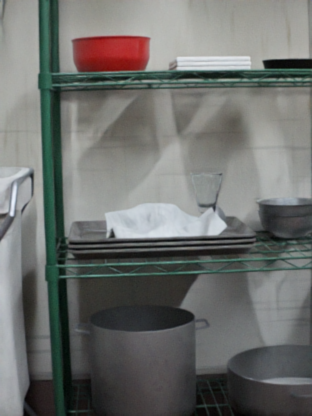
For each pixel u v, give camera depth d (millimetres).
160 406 2015
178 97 2309
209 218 2021
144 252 1944
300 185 2364
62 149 2302
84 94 2289
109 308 2229
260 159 2346
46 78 1823
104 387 2043
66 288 2322
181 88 2283
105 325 2220
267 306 2399
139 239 1933
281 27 2307
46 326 2357
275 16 2302
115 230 2006
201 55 2300
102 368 2039
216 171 2341
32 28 2256
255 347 2411
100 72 1843
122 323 2254
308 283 2400
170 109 2311
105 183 2322
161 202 2340
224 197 2351
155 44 2287
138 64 2026
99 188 2322
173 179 2335
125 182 2326
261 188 2356
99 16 2266
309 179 2364
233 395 2119
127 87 2272
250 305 2394
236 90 2318
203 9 2285
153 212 2107
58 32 2238
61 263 2304
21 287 2111
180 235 2039
